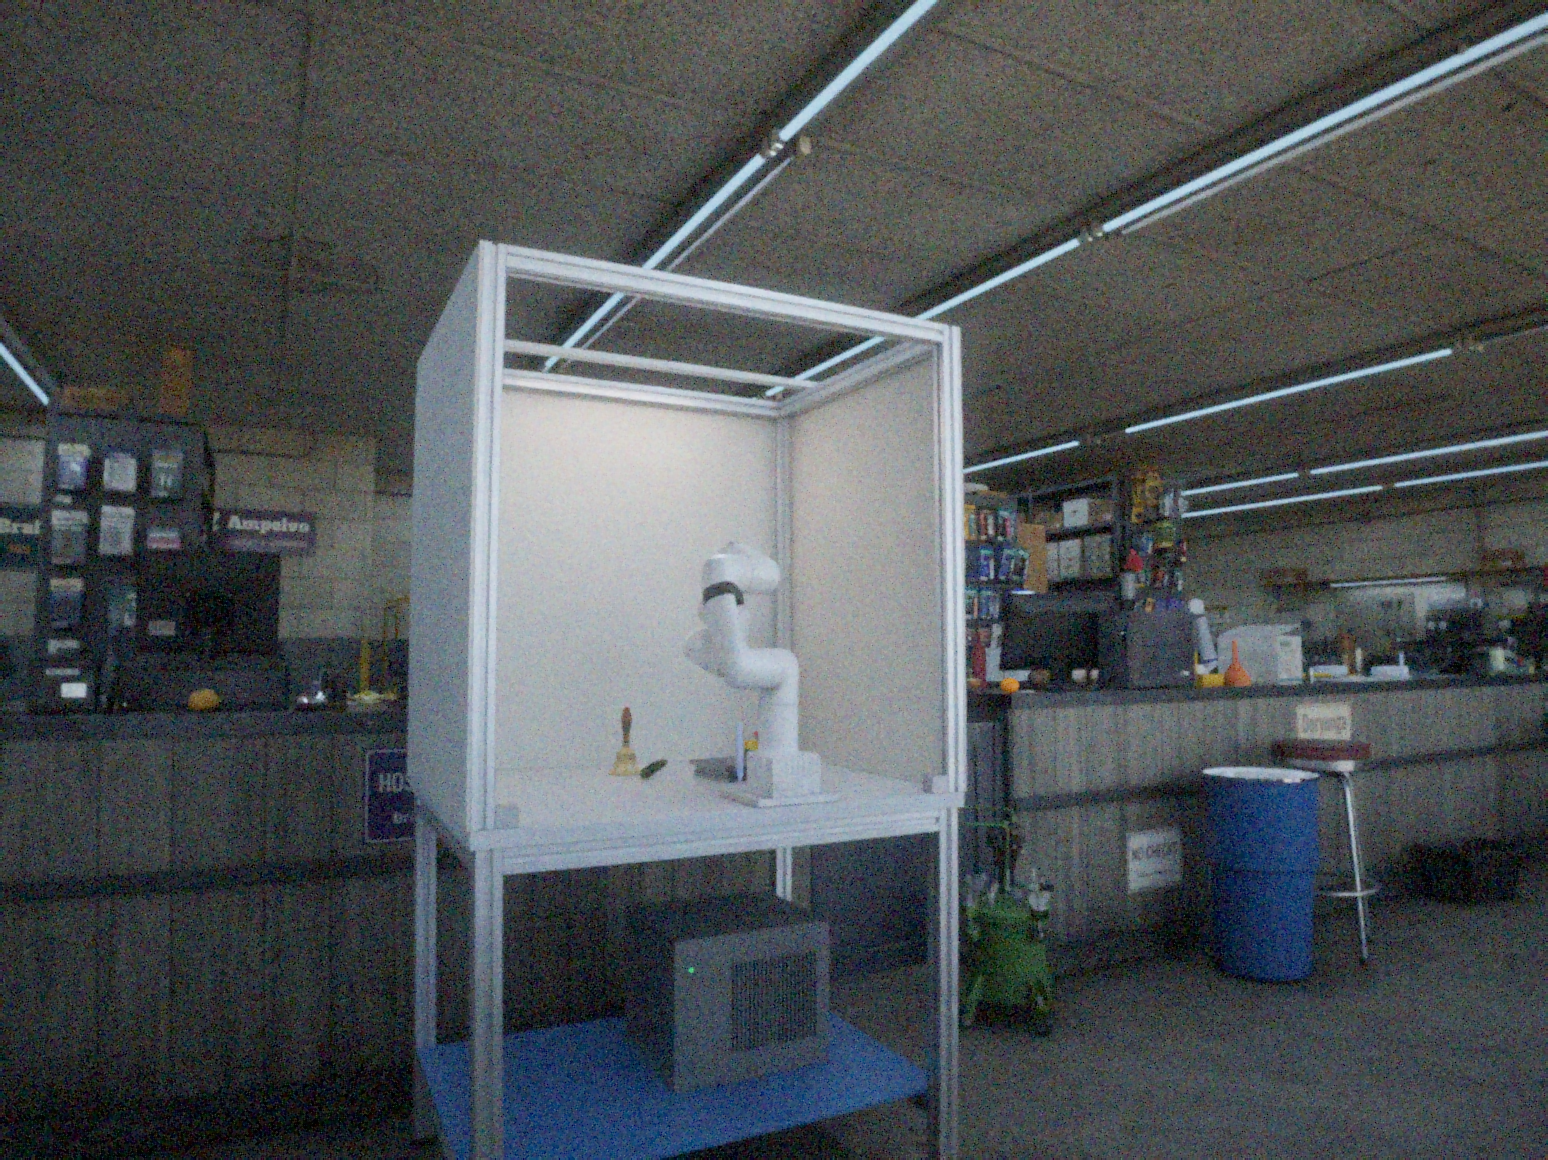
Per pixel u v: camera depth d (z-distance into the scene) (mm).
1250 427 6490
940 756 2047
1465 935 3732
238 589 2540
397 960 2401
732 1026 2054
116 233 3373
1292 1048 2719
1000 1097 2466
